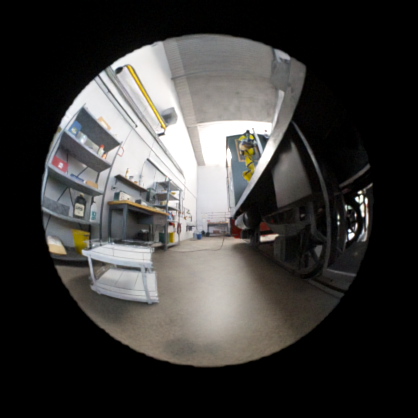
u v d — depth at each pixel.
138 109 1.566
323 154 0.205
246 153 1.310
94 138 0.718
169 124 3.099
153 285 0.631
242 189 2.058
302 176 0.221
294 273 0.632
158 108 2.432
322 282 0.285
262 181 0.740
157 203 2.878
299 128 0.164
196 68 2.232
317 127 0.186
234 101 3.962
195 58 1.586
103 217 1.147
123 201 1.170
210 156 8.768
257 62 1.360
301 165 0.218
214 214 7.434
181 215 4.673
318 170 0.139
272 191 0.923
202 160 7.951
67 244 0.344
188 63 1.869
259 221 1.180
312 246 0.528
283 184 0.339
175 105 3.643
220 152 8.739
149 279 0.720
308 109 0.139
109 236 1.146
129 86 0.923
